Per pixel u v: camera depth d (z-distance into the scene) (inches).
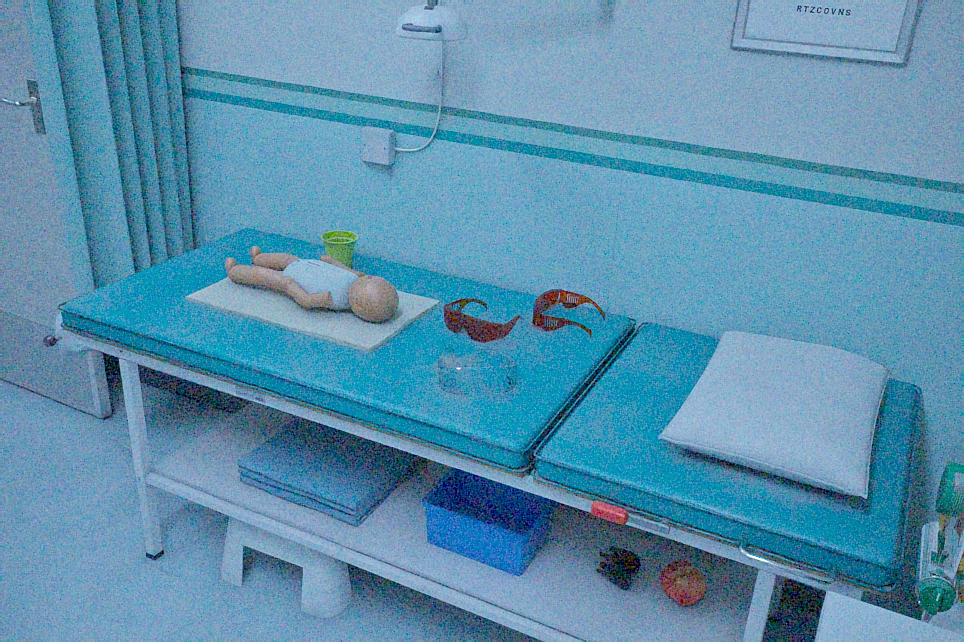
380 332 77.58
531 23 79.76
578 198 83.87
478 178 87.94
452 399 68.44
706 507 58.21
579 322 82.28
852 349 77.43
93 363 110.75
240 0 93.02
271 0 91.29
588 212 83.93
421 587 74.76
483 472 66.82
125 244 95.79
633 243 83.02
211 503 83.58
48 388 117.55
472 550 76.65
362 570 91.06
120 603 85.45
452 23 73.07
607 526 82.08
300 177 97.97
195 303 82.27
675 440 61.08
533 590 73.96
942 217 70.43
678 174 78.69
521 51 81.14
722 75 74.00
